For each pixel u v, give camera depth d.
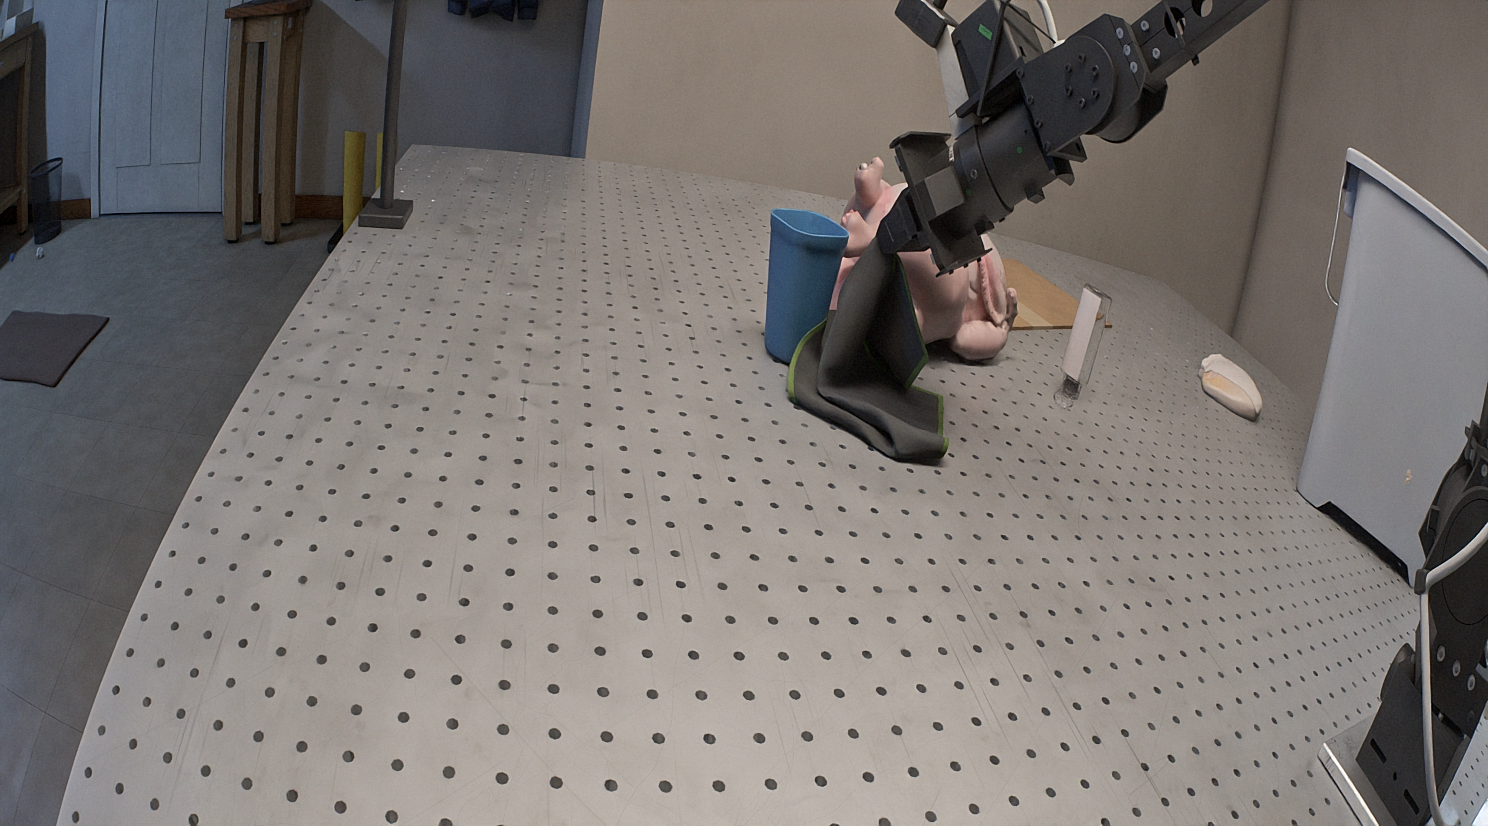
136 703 0.253
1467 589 0.296
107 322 1.856
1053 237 1.511
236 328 2.064
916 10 0.593
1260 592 0.573
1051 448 0.714
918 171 0.602
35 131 2.172
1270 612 0.550
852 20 1.273
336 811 0.273
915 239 0.651
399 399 0.535
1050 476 0.663
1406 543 0.646
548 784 0.320
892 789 0.360
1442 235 0.565
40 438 1.295
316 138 2.834
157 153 2.566
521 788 0.314
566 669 0.378
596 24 1.411
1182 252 1.607
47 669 0.849
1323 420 0.737
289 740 0.286
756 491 0.548
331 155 2.881
